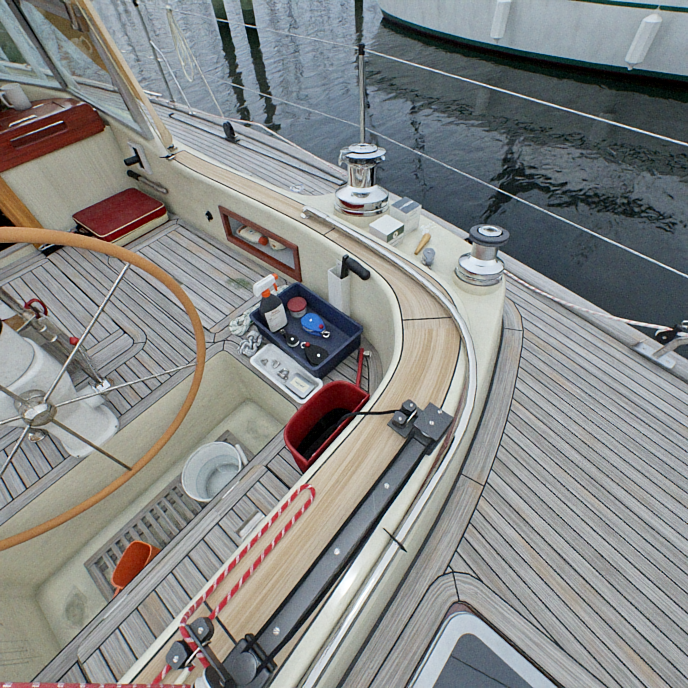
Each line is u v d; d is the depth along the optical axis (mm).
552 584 896
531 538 958
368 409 868
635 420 1135
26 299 1636
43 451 1187
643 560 915
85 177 1861
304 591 624
